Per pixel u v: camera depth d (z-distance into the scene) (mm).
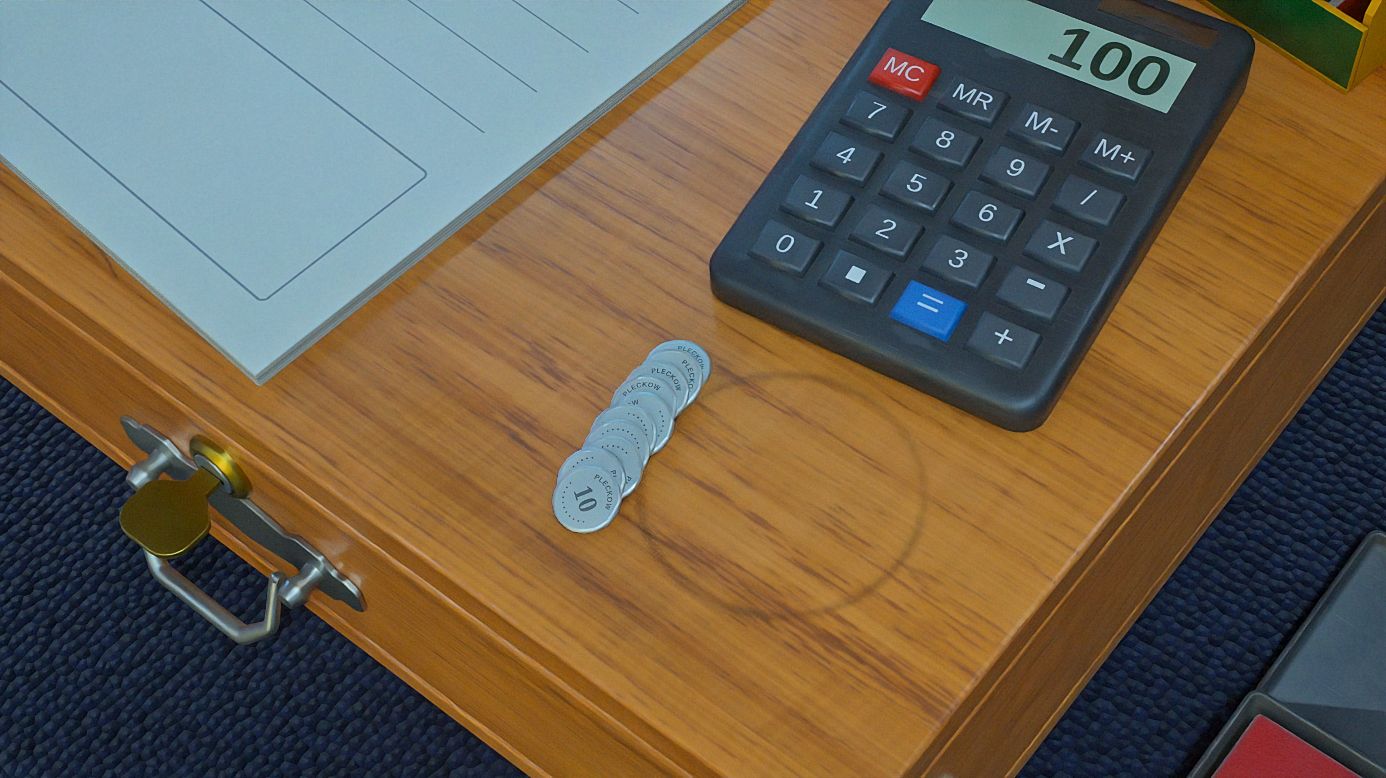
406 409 560
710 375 562
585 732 546
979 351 544
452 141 606
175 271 583
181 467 623
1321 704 613
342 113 614
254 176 602
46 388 676
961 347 548
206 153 608
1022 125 581
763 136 609
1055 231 562
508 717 584
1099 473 539
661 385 553
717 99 618
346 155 605
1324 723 610
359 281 578
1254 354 571
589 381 563
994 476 540
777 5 638
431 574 539
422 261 589
